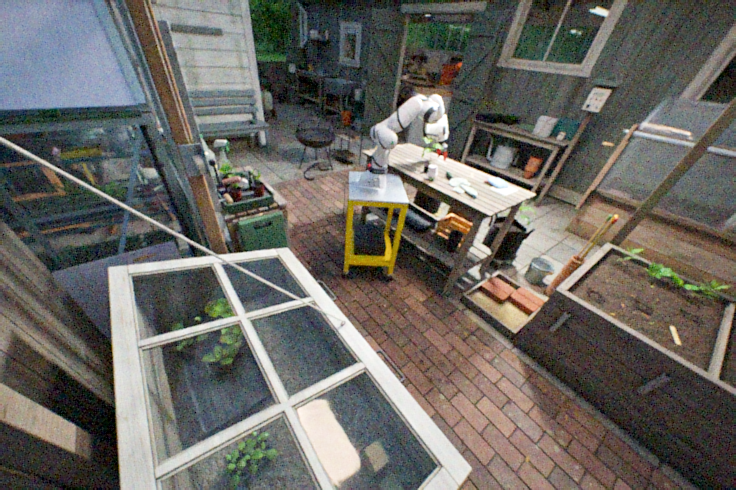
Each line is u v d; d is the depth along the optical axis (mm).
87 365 1253
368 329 1860
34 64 1031
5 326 876
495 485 1239
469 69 4035
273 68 7466
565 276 2078
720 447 1174
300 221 2879
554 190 3818
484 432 1409
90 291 1381
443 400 1522
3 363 811
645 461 1359
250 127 3968
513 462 1315
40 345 1000
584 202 2906
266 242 1596
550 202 3728
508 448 1360
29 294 1057
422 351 1759
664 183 1646
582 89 3239
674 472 1330
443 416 1455
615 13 2832
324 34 6642
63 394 1013
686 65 2593
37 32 1058
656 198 1694
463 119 4281
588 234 2973
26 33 1042
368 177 1828
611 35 2911
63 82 1059
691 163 1537
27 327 972
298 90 7480
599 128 3234
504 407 1517
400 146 2554
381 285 2208
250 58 3881
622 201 2657
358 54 5953
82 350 1264
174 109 916
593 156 3358
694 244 2373
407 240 2743
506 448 1359
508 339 1880
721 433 1156
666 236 2495
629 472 1316
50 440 540
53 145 1303
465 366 1696
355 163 4360
